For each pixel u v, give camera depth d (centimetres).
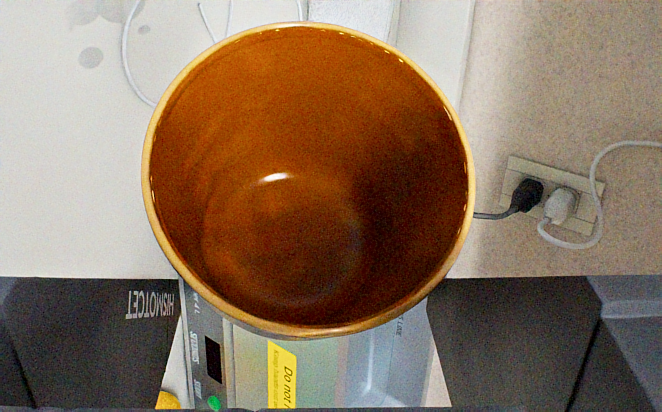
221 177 20.1
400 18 73.5
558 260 74.7
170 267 55.0
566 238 73.0
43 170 41.5
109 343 10.3
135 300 11.8
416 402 67.3
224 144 18.8
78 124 42.6
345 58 16.3
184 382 62.3
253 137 19.6
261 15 54.1
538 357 8.5
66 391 8.3
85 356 9.1
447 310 14.0
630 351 6.3
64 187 43.3
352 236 21.0
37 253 43.2
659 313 6.8
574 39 64.0
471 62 72.2
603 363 6.7
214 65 15.1
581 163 68.5
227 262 20.1
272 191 21.2
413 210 17.8
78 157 43.5
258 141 19.9
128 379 11.4
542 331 8.4
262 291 20.0
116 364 10.6
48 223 43.2
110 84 43.7
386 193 19.5
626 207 67.1
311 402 49.1
